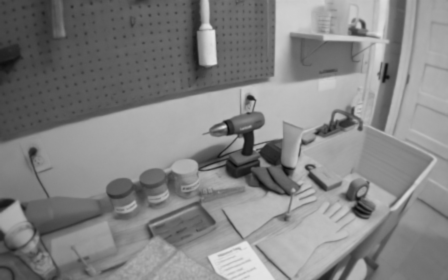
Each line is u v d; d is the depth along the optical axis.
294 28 0.862
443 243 1.290
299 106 1.051
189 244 0.556
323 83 1.074
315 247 0.521
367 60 1.201
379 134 1.166
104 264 0.487
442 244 1.285
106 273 0.465
